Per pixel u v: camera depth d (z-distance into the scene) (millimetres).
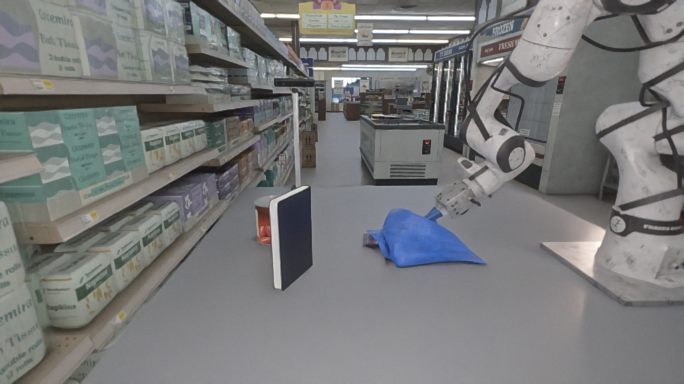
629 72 3957
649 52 661
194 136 1776
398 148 4537
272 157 3821
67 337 890
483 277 792
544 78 741
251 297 709
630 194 762
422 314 658
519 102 4970
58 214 868
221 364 536
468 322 636
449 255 831
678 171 697
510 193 1458
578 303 698
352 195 1417
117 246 1091
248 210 1231
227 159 2160
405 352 562
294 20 11710
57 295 904
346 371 523
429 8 9986
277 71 4957
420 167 4626
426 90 19561
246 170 2776
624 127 753
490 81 849
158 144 1387
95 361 983
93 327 955
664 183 719
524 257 890
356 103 15586
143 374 519
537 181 4529
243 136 2743
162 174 1332
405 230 893
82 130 959
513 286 756
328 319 642
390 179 4682
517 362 544
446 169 5748
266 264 845
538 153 4436
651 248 746
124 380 508
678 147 692
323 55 17372
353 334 602
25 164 736
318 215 1184
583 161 4228
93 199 993
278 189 1500
